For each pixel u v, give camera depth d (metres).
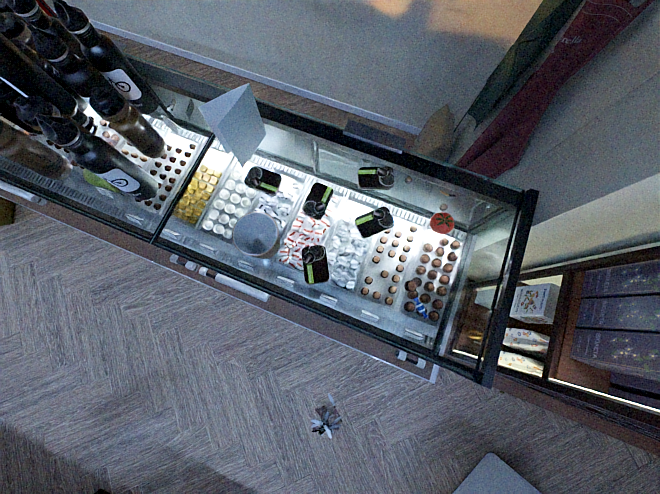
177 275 1.896
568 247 0.734
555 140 0.757
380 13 1.433
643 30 0.588
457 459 1.613
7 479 1.614
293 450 1.634
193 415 1.685
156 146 0.719
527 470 1.593
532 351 0.844
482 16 1.273
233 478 1.603
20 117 0.574
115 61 0.637
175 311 1.836
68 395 1.720
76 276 1.901
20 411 1.702
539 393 1.180
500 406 1.676
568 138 0.703
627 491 1.561
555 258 0.815
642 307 0.567
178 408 1.695
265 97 2.235
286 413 1.682
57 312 1.844
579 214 0.598
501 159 0.983
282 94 2.240
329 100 2.153
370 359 1.750
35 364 1.767
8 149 0.616
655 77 0.512
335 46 1.711
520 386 1.188
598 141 0.595
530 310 0.865
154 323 1.819
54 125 0.470
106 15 2.250
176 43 2.239
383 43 1.575
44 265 1.923
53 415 1.694
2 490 1.601
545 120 0.853
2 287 1.889
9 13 0.644
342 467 1.610
